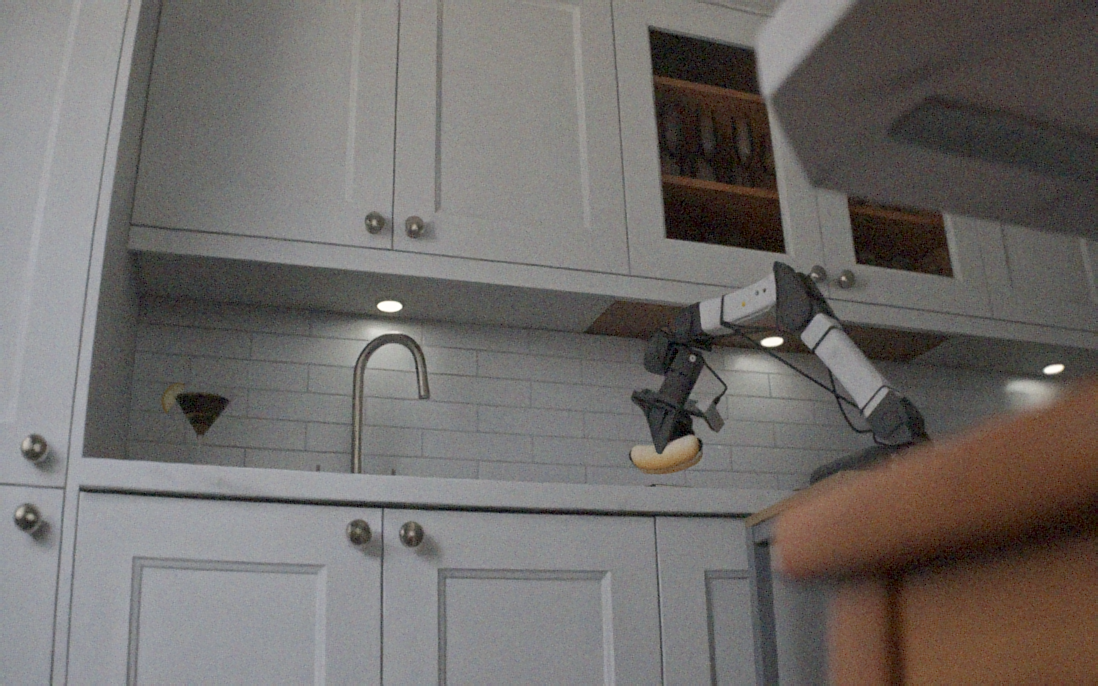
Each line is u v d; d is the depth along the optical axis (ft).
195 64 6.422
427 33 7.025
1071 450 0.765
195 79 6.395
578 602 5.155
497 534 5.105
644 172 7.224
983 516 0.865
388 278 6.857
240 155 6.348
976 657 0.945
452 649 4.887
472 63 7.096
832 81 1.680
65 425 4.605
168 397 5.596
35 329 4.690
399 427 7.262
